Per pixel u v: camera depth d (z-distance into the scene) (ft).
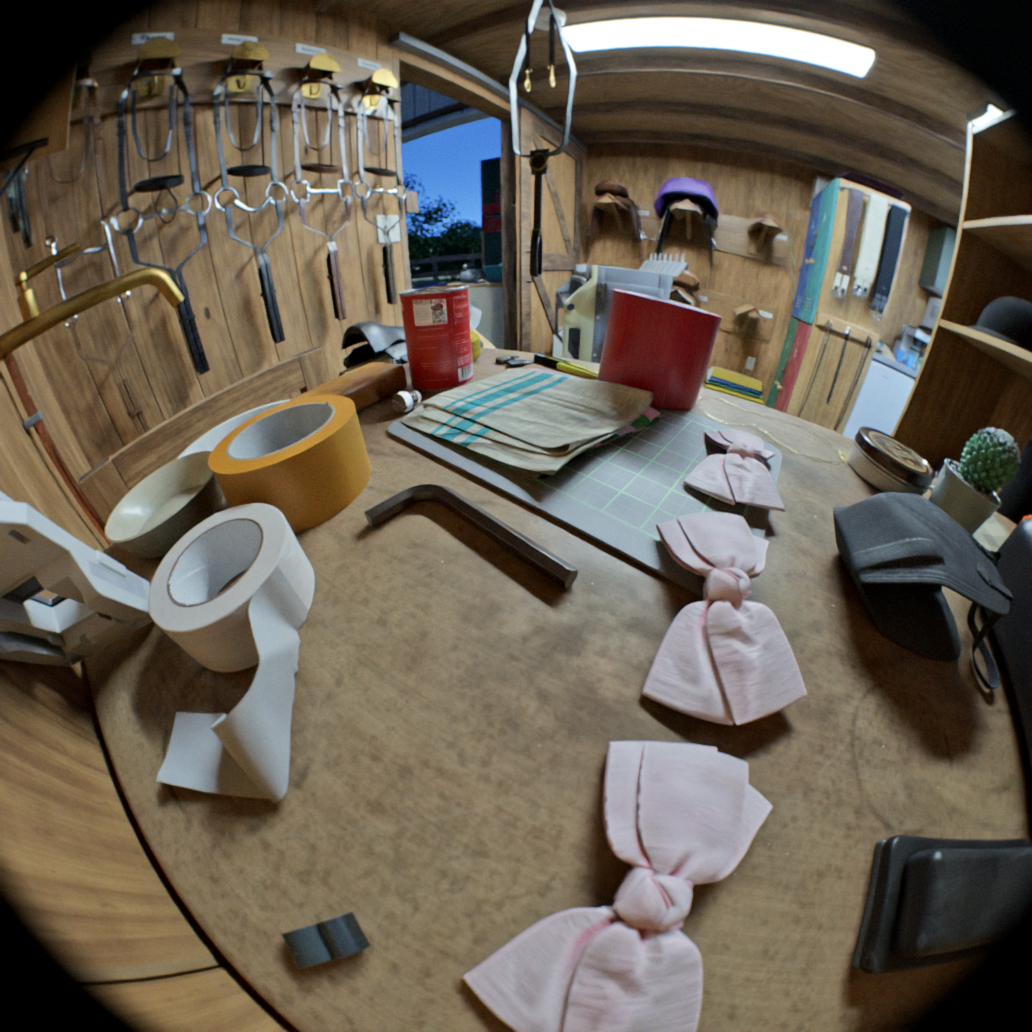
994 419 1.397
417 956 0.171
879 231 2.651
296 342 3.112
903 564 0.372
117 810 0.193
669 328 0.878
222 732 0.246
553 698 0.409
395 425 0.963
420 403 1.110
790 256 5.975
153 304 1.616
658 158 5.899
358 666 0.434
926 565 0.341
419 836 0.277
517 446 0.788
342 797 0.299
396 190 3.168
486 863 0.258
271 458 0.548
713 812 0.243
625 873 0.244
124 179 0.751
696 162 5.544
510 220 5.660
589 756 0.351
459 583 0.550
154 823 0.200
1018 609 0.258
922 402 1.921
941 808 0.173
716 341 8.527
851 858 0.187
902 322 5.087
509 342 7.554
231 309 2.304
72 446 1.204
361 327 2.558
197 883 0.167
